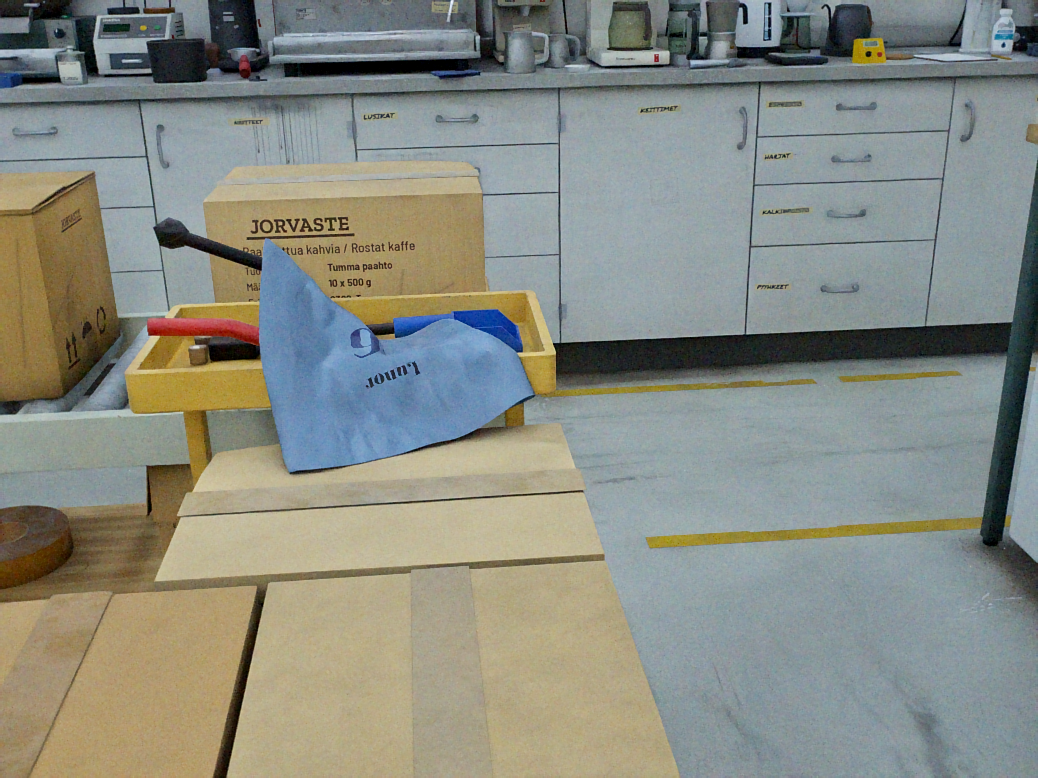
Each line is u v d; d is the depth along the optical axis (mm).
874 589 2213
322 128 3019
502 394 1200
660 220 3197
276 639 846
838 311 3351
